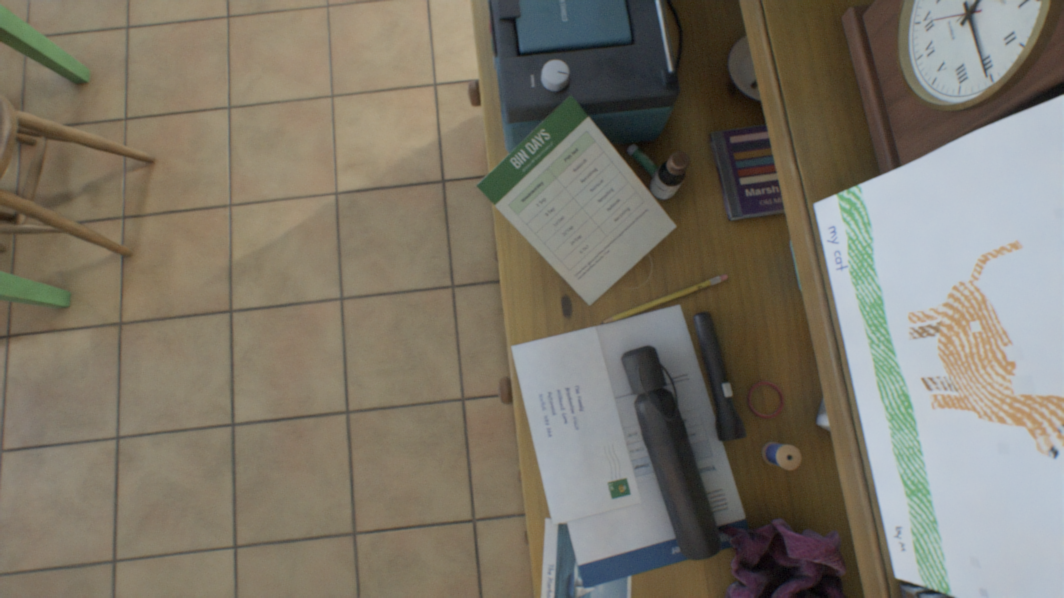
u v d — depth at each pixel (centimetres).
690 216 71.7
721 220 71.5
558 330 69.1
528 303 69.8
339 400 161.2
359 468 157.7
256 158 175.5
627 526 64.6
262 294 167.3
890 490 36.6
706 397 67.3
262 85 180.2
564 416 66.9
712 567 63.8
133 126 177.9
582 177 64.0
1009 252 28.9
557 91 61.6
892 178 35.9
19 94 180.4
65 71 173.6
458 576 152.1
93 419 160.9
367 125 177.2
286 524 155.0
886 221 36.2
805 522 64.6
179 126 177.8
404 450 158.5
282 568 152.9
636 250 68.2
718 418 64.9
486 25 77.1
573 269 67.5
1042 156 27.9
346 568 152.7
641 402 63.2
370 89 179.6
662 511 64.9
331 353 163.8
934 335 33.2
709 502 65.1
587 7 63.1
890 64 40.1
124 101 179.7
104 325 166.2
